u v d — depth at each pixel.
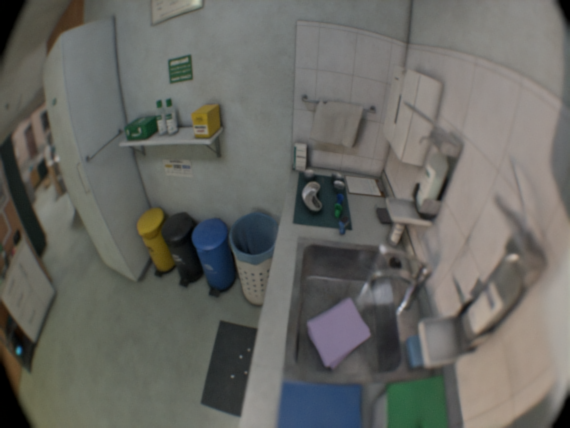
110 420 0.604
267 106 1.105
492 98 0.293
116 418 0.647
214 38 0.907
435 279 0.558
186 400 0.964
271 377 0.473
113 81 0.963
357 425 0.297
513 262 0.187
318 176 1.173
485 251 0.336
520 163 0.219
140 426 0.703
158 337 1.239
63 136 0.704
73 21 0.588
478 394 0.220
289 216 0.936
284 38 0.892
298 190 1.072
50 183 2.724
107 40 0.760
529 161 0.188
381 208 0.981
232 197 1.486
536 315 0.126
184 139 1.062
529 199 0.193
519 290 0.193
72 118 0.656
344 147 1.166
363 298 0.837
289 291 0.673
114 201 1.196
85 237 1.781
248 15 0.833
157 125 1.183
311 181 1.138
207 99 1.109
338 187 1.100
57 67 0.424
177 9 0.790
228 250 1.516
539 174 0.159
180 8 0.789
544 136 0.131
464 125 0.435
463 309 0.330
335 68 0.937
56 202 2.211
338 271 0.885
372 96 0.980
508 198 0.264
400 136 0.711
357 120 0.992
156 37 0.881
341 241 0.841
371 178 1.204
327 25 0.822
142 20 0.799
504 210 0.155
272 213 1.515
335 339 0.655
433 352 0.321
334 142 1.073
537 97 0.131
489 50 0.262
